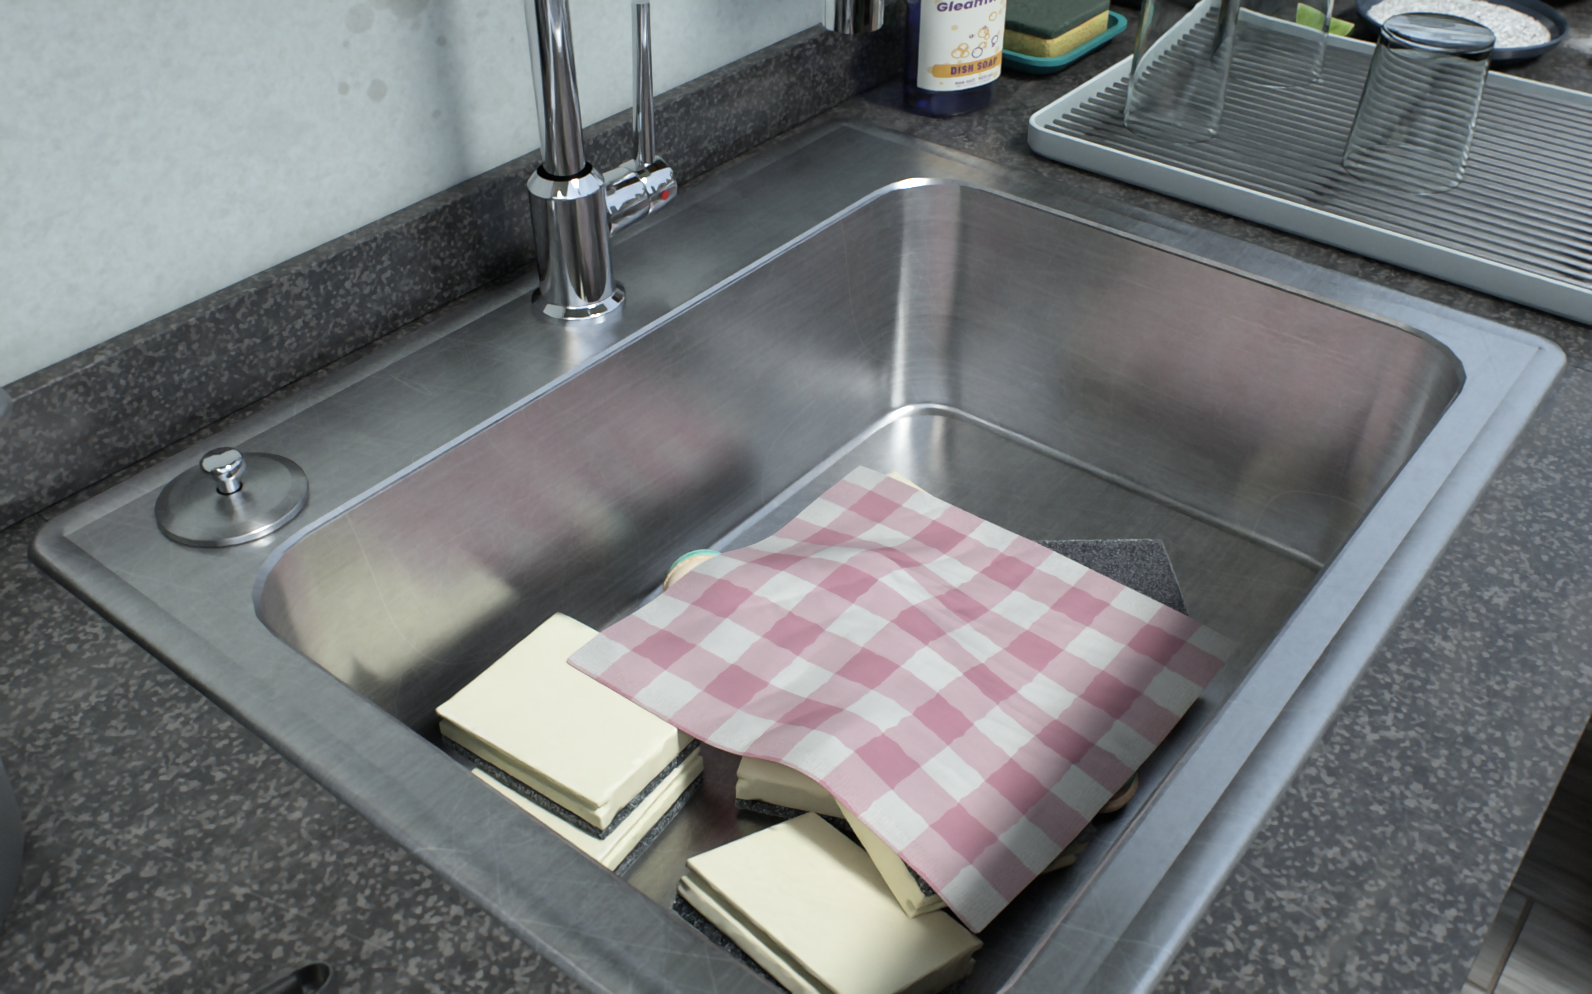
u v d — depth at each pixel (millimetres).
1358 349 829
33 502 661
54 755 549
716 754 776
